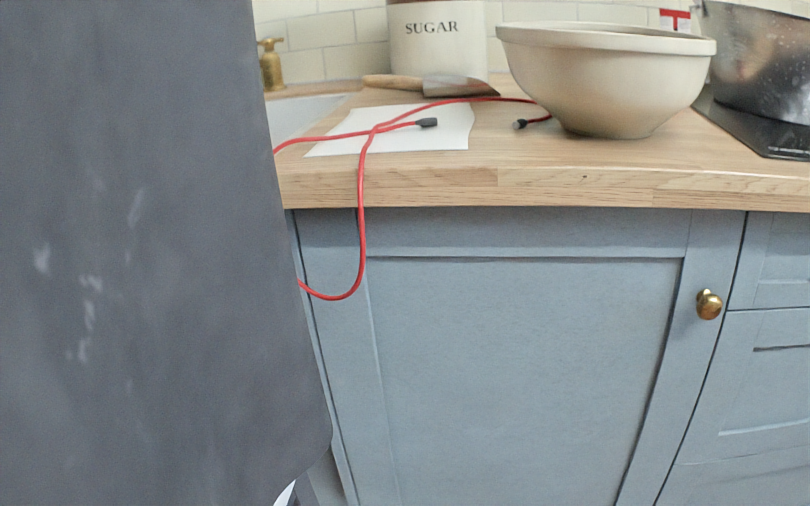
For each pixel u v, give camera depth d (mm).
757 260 491
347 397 675
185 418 219
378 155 511
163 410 196
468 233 536
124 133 185
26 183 115
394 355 637
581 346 590
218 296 262
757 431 609
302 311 339
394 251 560
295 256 582
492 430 676
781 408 592
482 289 574
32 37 114
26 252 114
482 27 799
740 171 418
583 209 503
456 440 696
